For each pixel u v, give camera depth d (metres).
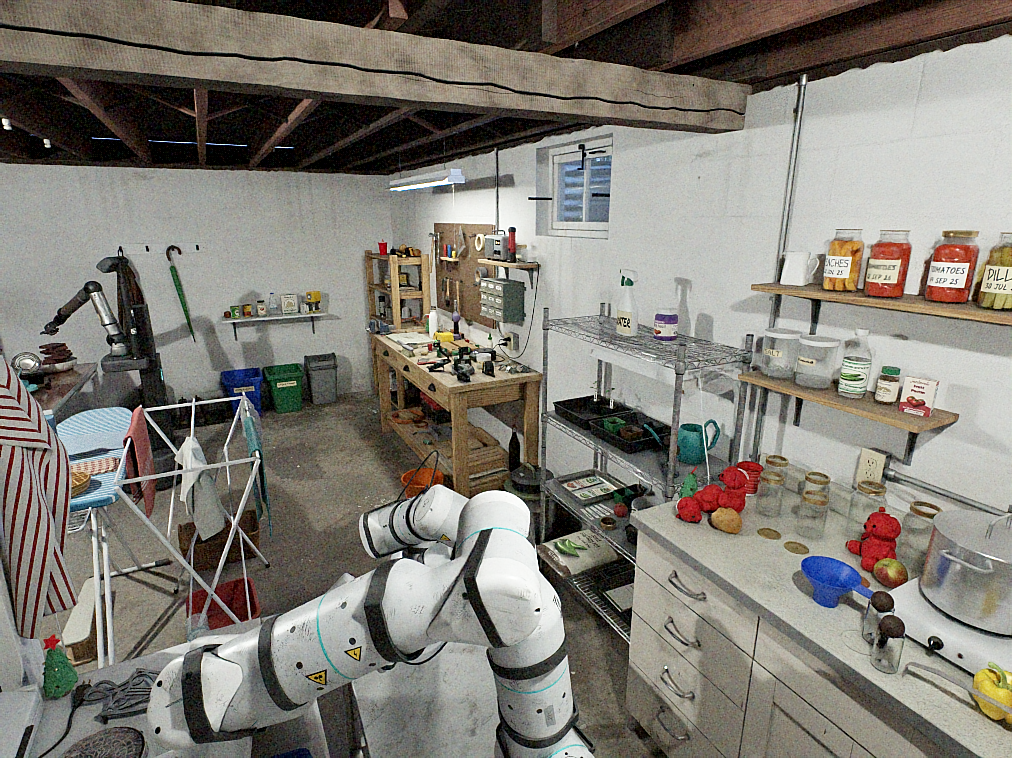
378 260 5.873
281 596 2.820
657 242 2.432
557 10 1.468
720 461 2.213
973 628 1.211
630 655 1.980
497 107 1.559
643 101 1.761
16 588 1.308
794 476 1.956
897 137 1.551
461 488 3.439
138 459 2.229
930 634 1.230
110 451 2.372
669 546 1.679
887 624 1.170
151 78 1.227
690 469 2.143
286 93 1.377
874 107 1.593
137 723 1.236
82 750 1.142
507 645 0.610
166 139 4.778
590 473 2.956
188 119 3.799
